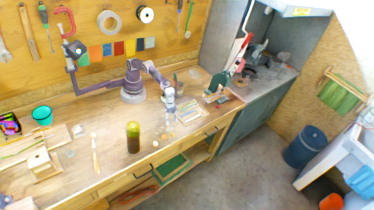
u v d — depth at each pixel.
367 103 1.441
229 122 1.552
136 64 1.027
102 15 0.884
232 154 2.202
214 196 1.805
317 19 1.732
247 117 1.801
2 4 0.610
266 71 1.919
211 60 1.606
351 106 1.685
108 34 0.953
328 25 1.678
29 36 0.745
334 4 1.564
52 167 0.794
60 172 0.827
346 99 1.703
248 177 2.020
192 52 1.627
